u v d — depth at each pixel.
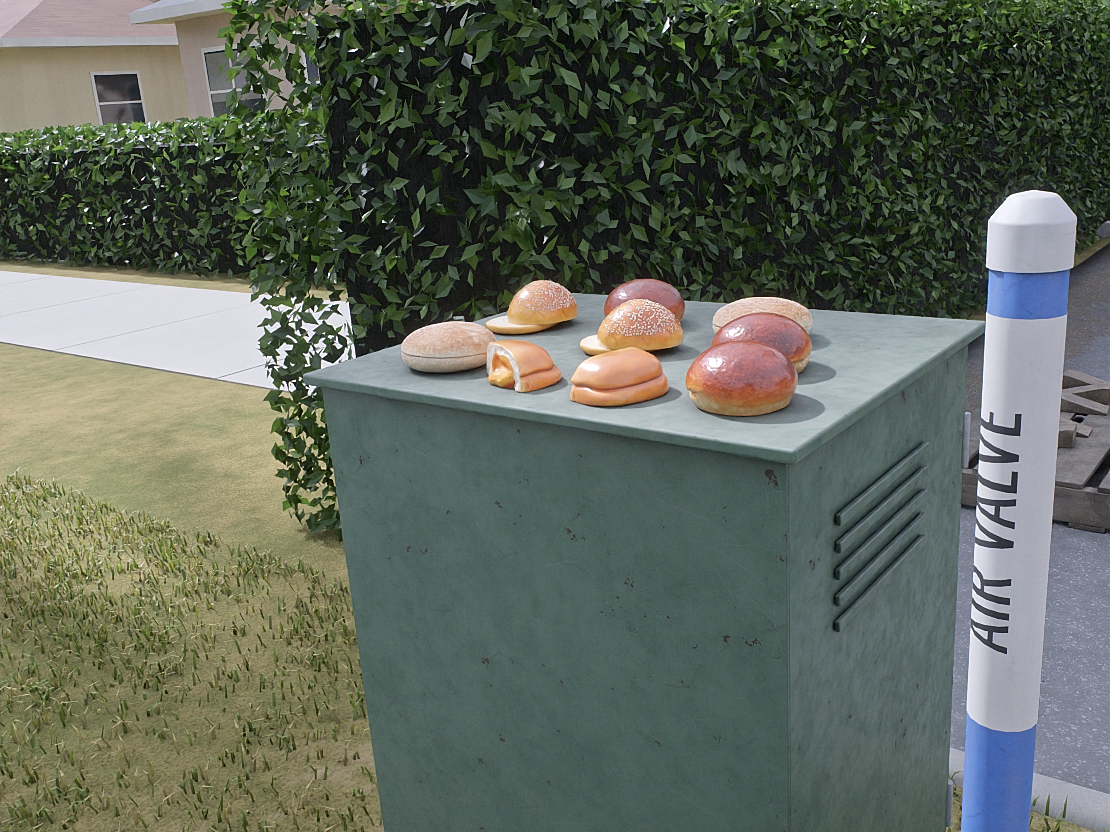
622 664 1.085
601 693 1.115
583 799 1.179
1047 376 0.681
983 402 0.713
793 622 0.957
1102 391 3.717
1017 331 0.675
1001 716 0.756
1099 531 3.057
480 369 1.213
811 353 1.177
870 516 1.061
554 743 1.182
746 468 0.928
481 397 1.099
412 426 1.181
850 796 1.138
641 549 1.027
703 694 1.030
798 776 1.013
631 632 1.065
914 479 1.152
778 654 0.962
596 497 1.044
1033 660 0.743
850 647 1.081
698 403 0.997
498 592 1.170
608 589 1.068
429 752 1.331
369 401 1.215
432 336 1.199
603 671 1.104
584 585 1.087
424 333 1.213
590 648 1.107
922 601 1.252
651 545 1.018
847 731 1.105
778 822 1.016
